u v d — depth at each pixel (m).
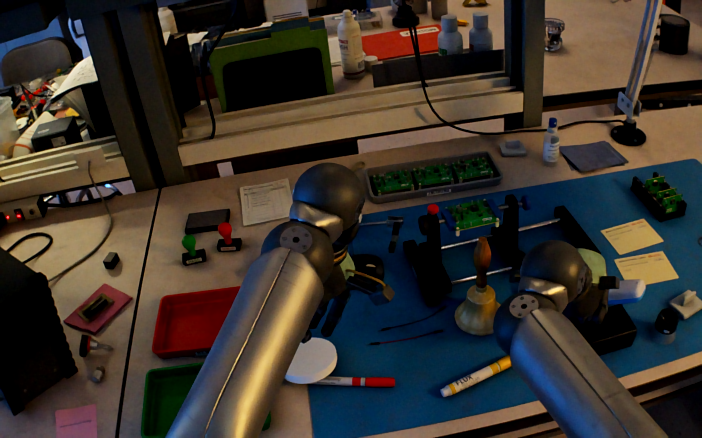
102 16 1.142
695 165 1.207
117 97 1.251
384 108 1.396
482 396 0.831
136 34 1.176
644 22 1.135
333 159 1.395
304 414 0.848
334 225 0.624
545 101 1.538
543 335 0.572
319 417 0.838
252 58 1.466
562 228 1.101
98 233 1.273
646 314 0.900
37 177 1.335
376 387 0.871
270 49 1.461
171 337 0.996
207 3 3.995
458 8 2.159
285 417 0.847
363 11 2.158
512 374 0.854
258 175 1.379
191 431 0.473
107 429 0.849
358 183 0.647
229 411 0.482
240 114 1.458
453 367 0.882
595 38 1.830
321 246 0.598
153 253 1.193
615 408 0.473
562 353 0.546
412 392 0.855
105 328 1.032
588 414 0.485
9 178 1.361
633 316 0.902
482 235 1.116
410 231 1.151
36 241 1.279
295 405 0.863
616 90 1.539
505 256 1.040
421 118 1.373
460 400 0.831
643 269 0.981
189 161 1.366
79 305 1.089
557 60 1.709
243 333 0.526
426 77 1.540
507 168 1.284
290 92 1.535
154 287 1.109
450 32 1.503
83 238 1.265
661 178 1.118
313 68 1.507
